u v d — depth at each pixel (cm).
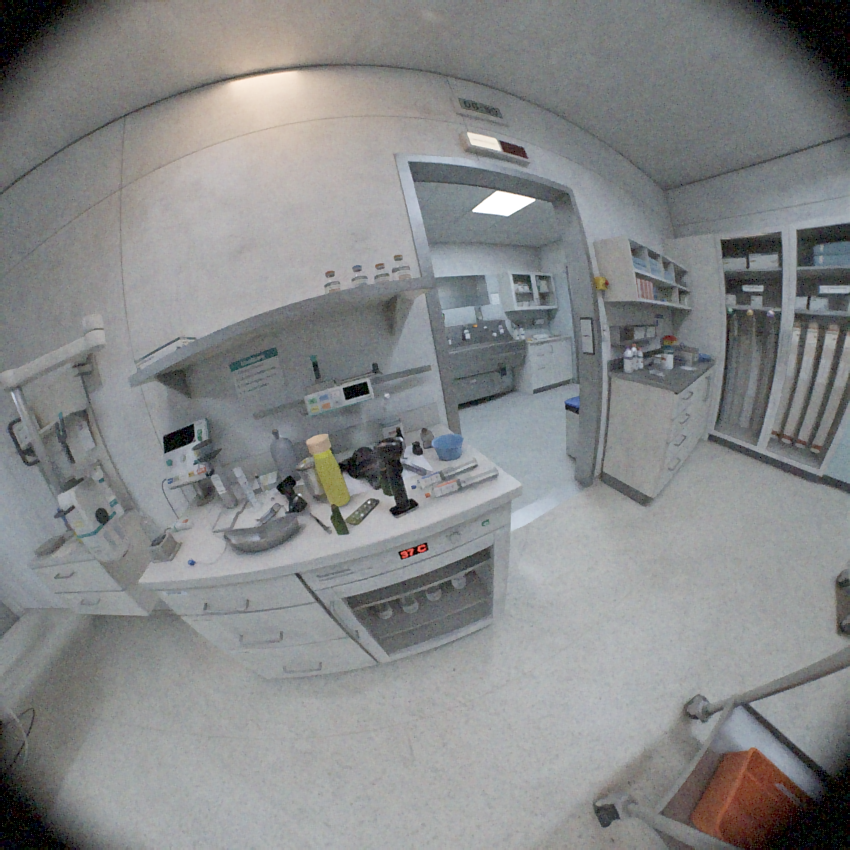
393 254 86.7
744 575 45.5
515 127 74.0
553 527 146.0
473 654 83.1
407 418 106.2
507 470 222.0
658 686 34.4
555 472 200.6
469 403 422.0
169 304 62.0
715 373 132.7
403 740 46.8
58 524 48.2
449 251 344.9
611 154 92.8
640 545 104.4
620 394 136.8
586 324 133.2
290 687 68.0
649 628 59.3
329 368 93.0
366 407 101.9
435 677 74.9
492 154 77.6
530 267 391.8
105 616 66.5
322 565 50.1
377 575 58.3
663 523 108.9
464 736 46.0
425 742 45.4
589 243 111.0
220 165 47.5
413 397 106.7
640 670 44.8
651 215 123.2
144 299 55.8
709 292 111.9
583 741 30.2
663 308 155.8
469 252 353.8
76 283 34.4
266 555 50.0
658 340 162.0
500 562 71.6
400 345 98.8
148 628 75.0
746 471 96.5
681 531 95.6
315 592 54.1
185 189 45.6
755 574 41.0
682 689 27.4
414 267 90.7
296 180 63.3
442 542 60.5
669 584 72.5
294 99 42.9
